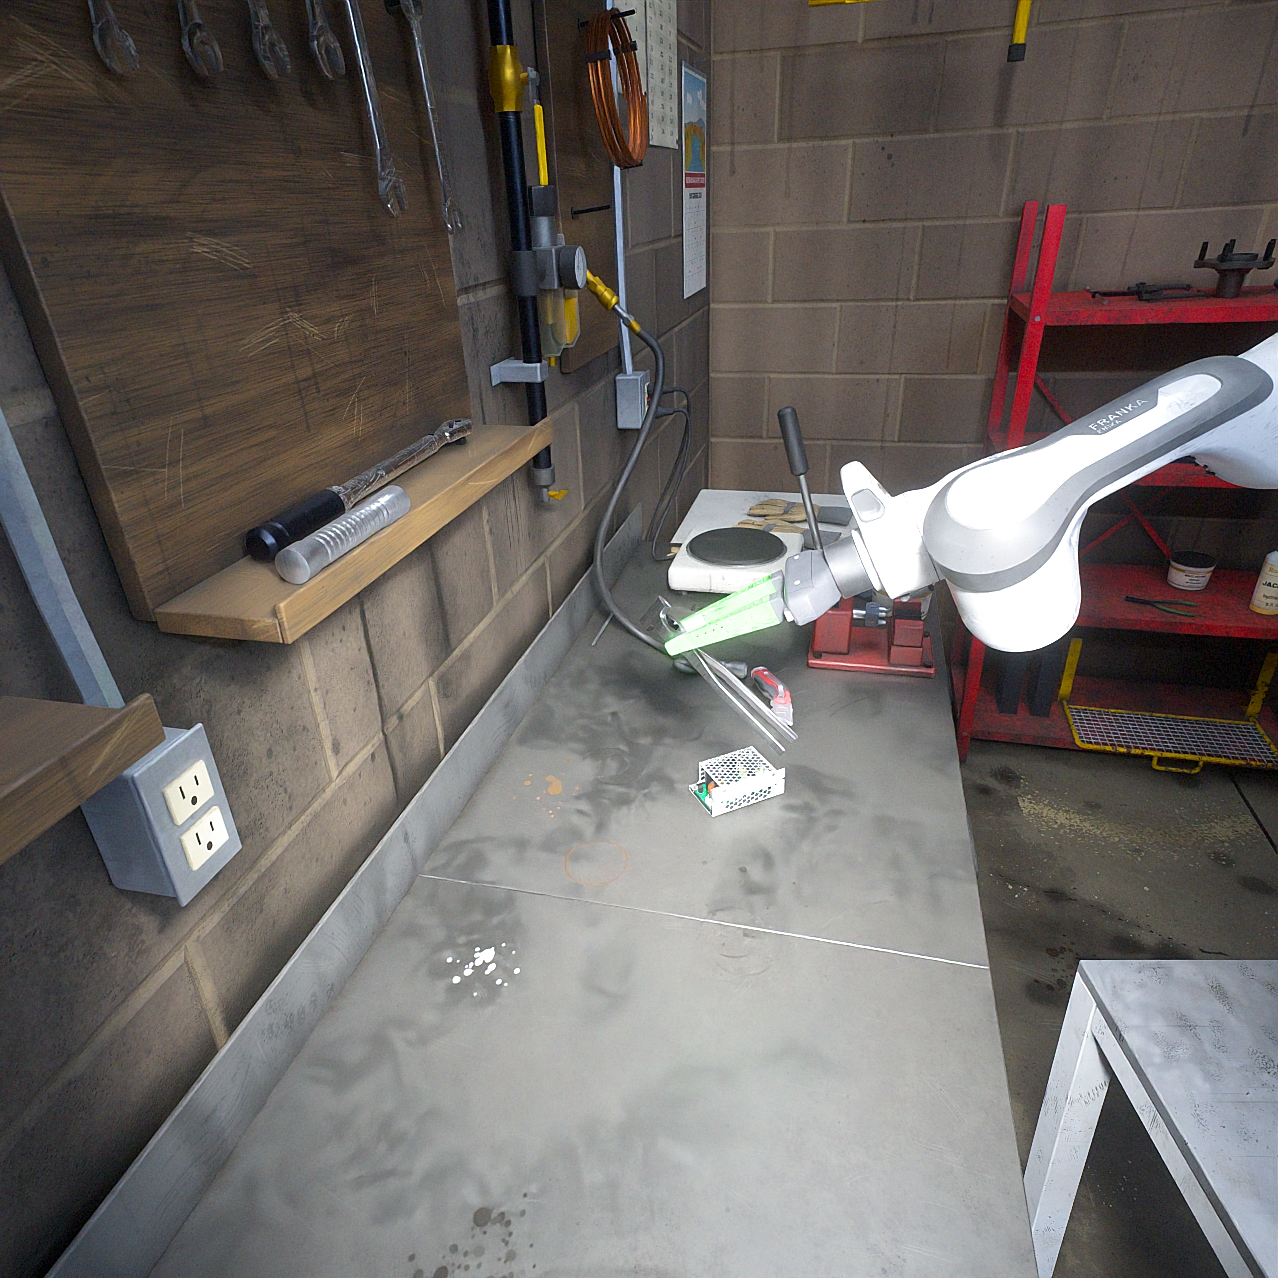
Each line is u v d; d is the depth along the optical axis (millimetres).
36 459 513
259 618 560
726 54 2295
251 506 662
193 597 592
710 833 1018
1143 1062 776
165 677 624
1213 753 2406
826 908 907
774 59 2273
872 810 1047
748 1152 684
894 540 752
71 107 499
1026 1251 620
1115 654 2777
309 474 728
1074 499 611
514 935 888
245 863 722
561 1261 622
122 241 536
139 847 562
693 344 2402
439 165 839
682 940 875
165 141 563
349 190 755
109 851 571
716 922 896
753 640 1453
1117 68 2124
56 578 506
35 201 482
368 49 769
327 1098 738
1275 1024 809
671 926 892
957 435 2585
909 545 750
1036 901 2104
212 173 602
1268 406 619
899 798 1066
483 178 1051
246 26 626
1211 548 2563
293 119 679
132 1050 624
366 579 643
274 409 680
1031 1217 1025
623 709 1270
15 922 526
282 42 611
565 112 1245
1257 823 2341
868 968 837
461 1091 738
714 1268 615
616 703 1286
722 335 2615
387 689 922
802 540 1711
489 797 1094
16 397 502
